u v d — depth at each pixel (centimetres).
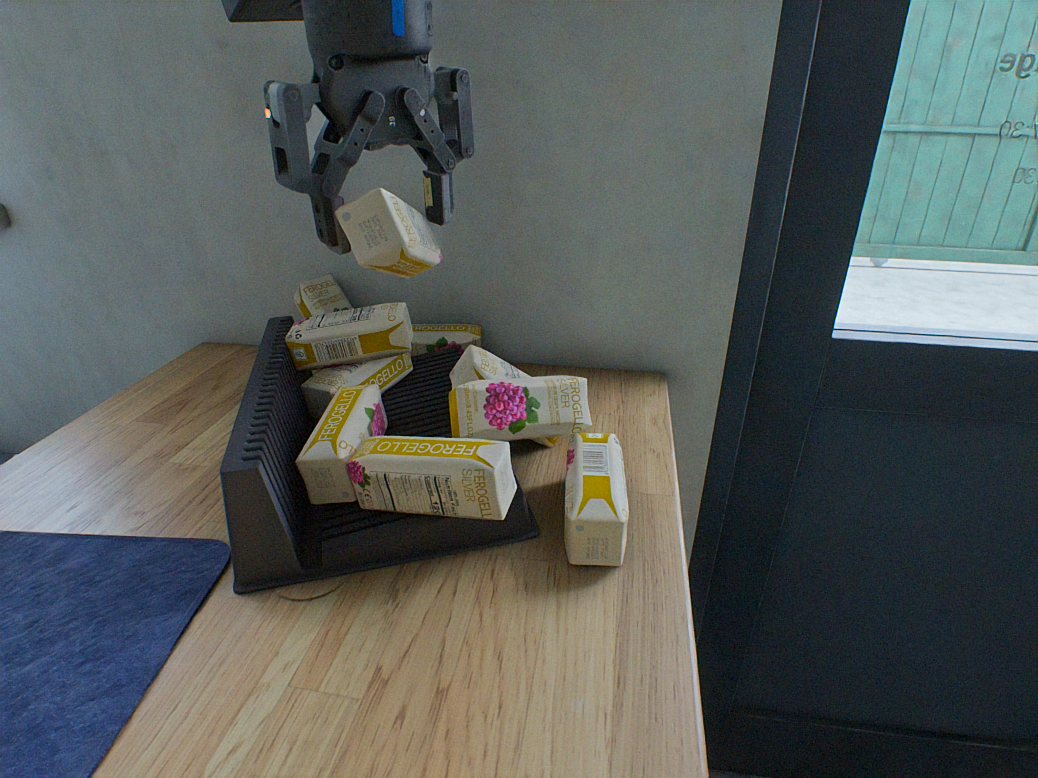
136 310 71.6
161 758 26.0
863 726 102.1
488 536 38.6
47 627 32.2
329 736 27.0
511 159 55.3
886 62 56.5
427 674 30.0
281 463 37.4
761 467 80.4
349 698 28.8
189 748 26.4
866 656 94.9
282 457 38.1
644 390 58.4
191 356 67.3
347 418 41.0
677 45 48.5
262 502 33.2
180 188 62.8
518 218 57.8
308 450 38.2
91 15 55.8
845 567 87.4
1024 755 97.4
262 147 59.1
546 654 31.1
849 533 84.5
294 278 65.4
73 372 78.4
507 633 32.3
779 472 80.2
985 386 69.5
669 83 49.9
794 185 63.4
